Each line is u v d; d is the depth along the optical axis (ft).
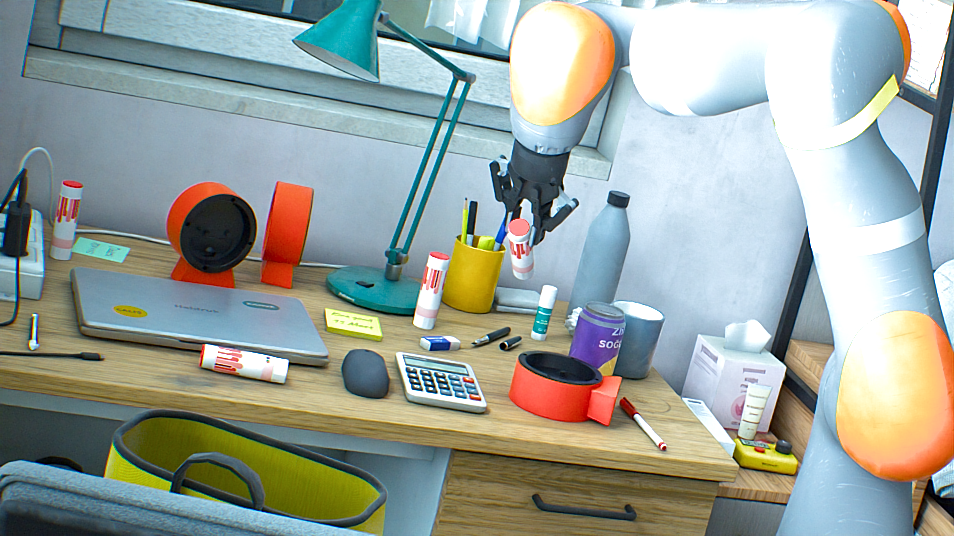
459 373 8.001
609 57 7.539
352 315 8.413
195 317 7.672
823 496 7.345
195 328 7.544
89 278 7.768
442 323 8.755
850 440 7.095
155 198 8.831
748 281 10.058
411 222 9.313
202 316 7.709
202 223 8.217
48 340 7.146
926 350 6.936
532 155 7.836
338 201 9.150
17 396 7.126
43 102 8.497
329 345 8.022
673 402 8.543
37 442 8.706
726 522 8.986
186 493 5.667
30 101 8.474
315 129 8.994
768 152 9.852
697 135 9.684
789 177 9.940
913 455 6.948
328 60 8.127
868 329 6.943
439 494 7.666
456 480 7.605
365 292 8.654
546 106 7.558
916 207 6.983
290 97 9.054
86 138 8.623
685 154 9.696
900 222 6.921
